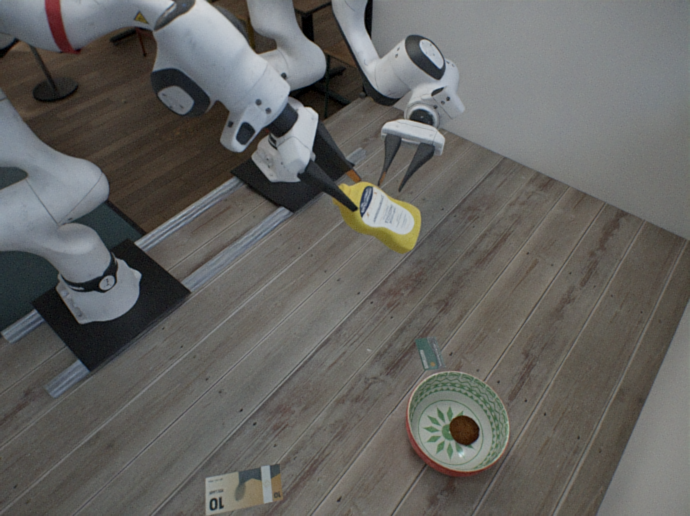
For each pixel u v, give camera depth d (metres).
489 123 1.523
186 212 1.357
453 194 1.443
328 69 2.676
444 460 0.912
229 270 1.250
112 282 1.055
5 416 0.992
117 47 3.578
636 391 1.027
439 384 0.975
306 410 1.002
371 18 1.570
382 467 0.926
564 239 1.321
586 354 1.087
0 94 0.781
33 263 2.178
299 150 0.663
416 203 1.417
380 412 0.999
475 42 1.381
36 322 1.130
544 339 1.113
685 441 0.712
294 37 1.122
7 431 0.971
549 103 1.346
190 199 2.469
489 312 1.163
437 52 0.958
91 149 2.750
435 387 0.978
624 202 1.379
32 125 2.912
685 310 1.158
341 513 0.873
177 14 0.549
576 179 1.438
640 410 1.000
